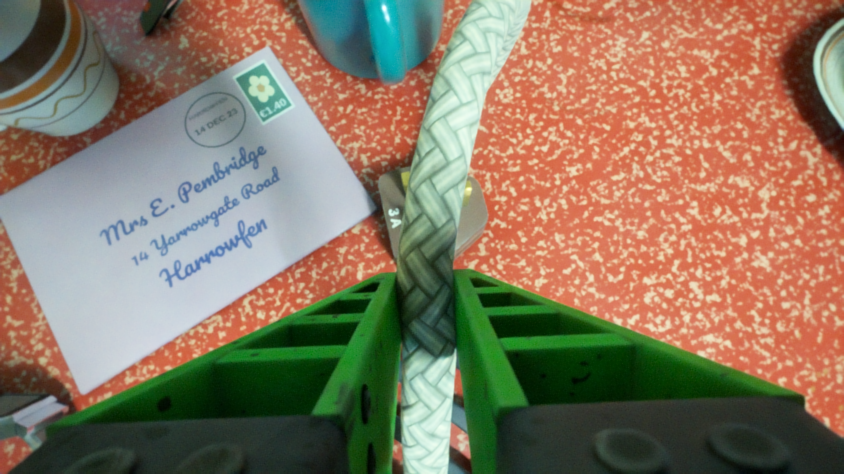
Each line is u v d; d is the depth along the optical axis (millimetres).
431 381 94
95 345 230
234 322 234
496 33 101
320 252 242
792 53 264
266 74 264
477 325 58
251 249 240
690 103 258
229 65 270
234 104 260
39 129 243
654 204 244
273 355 51
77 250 242
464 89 92
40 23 208
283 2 279
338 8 211
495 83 263
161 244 241
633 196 246
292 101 260
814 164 248
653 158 251
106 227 244
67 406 218
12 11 197
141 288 236
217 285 236
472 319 61
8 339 234
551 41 269
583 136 254
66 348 230
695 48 266
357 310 78
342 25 222
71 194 249
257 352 52
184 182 249
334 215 243
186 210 246
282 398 51
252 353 52
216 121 258
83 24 229
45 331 235
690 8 273
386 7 180
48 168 257
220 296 234
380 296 77
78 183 251
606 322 56
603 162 251
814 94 258
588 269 237
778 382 222
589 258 238
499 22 103
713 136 253
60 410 213
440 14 247
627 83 262
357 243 243
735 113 256
